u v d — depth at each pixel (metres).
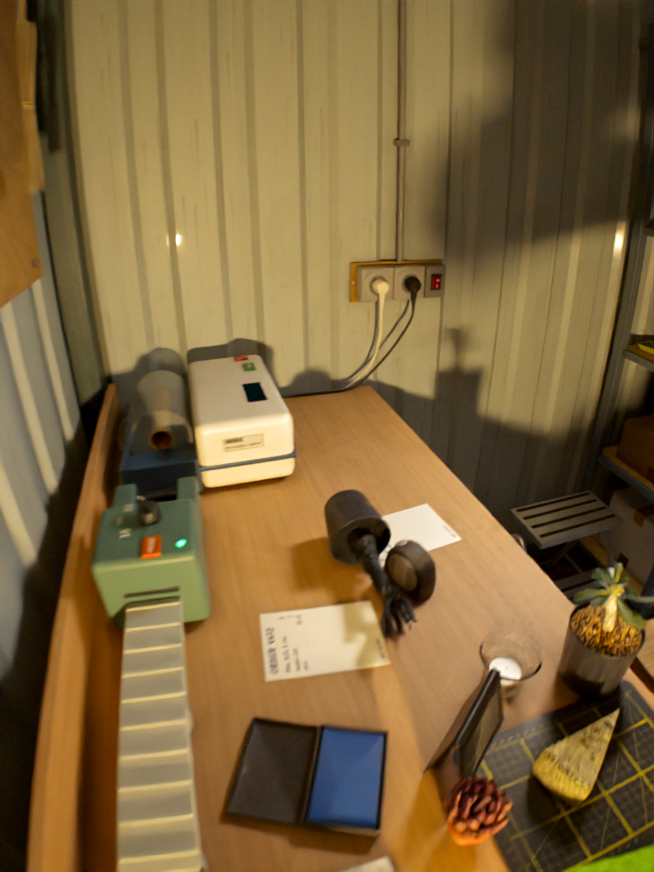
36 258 0.771
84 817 0.373
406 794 0.409
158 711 0.432
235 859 0.352
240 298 1.190
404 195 1.187
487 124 1.146
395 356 1.377
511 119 1.155
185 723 0.422
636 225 1.334
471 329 1.391
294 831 0.378
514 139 1.198
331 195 1.139
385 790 0.414
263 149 1.040
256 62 0.951
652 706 0.463
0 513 0.578
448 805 0.349
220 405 0.887
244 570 0.703
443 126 1.121
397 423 1.111
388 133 1.112
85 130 0.915
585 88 1.178
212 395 0.927
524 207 1.291
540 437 1.676
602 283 1.478
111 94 0.898
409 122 1.104
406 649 0.573
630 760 0.407
